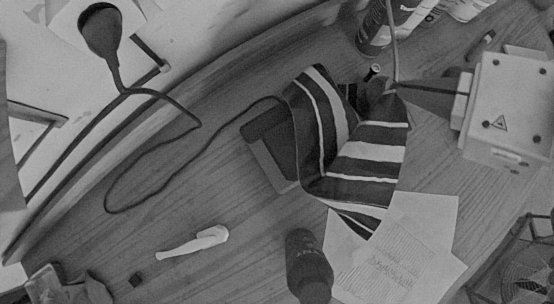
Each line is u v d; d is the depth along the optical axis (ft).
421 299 1.145
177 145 1.238
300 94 0.905
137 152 1.233
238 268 1.173
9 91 0.412
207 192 1.214
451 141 1.250
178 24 0.768
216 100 1.264
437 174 1.229
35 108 0.545
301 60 1.290
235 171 1.226
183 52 0.944
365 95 1.049
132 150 1.211
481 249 1.177
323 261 0.724
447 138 1.252
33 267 1.128
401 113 0.645
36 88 0.500
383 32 1.014
